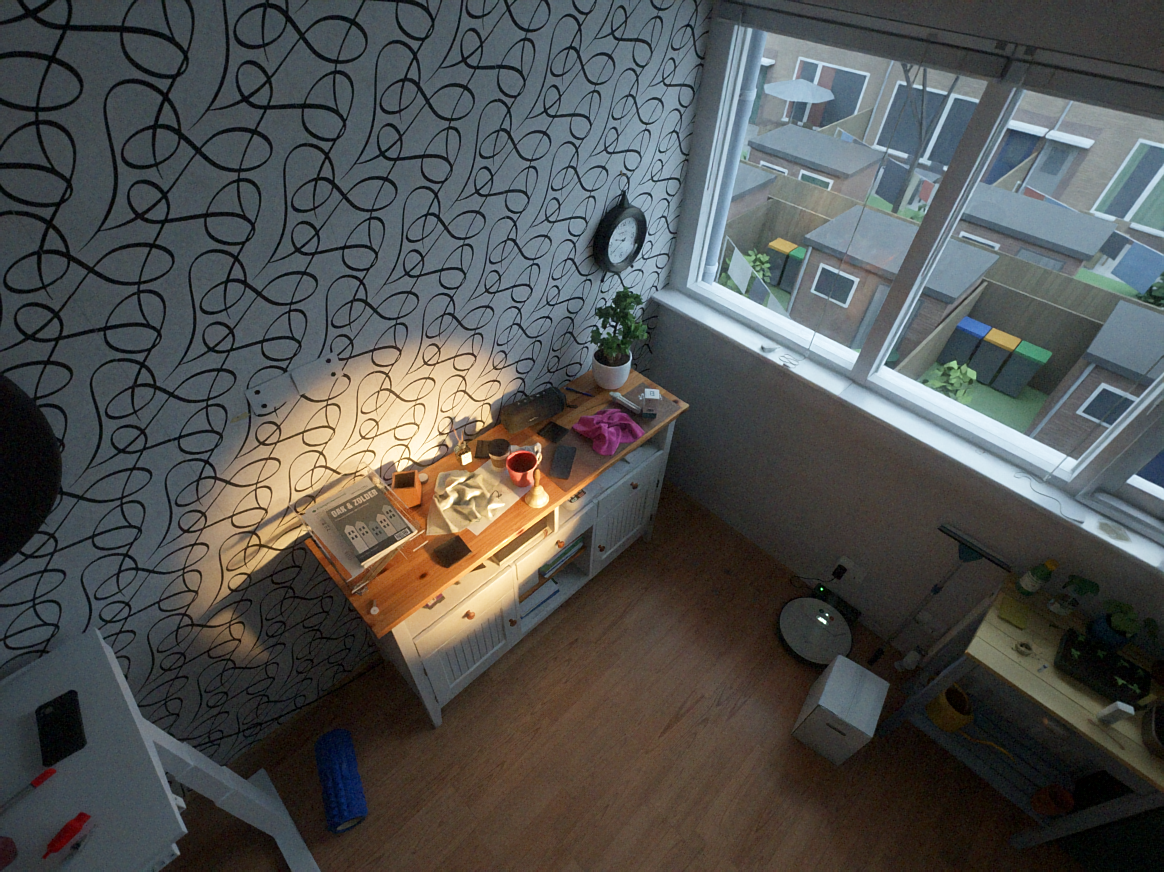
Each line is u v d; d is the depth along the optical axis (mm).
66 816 1177
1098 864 2014
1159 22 1232
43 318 1093
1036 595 1990
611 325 2493
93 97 981
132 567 1500
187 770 1526
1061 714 1712
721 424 2785
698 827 2155
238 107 1133
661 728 2393
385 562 1796
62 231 1045
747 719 2432
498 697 2454
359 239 1460
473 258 1754
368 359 1678
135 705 1392
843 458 2366
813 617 2677
